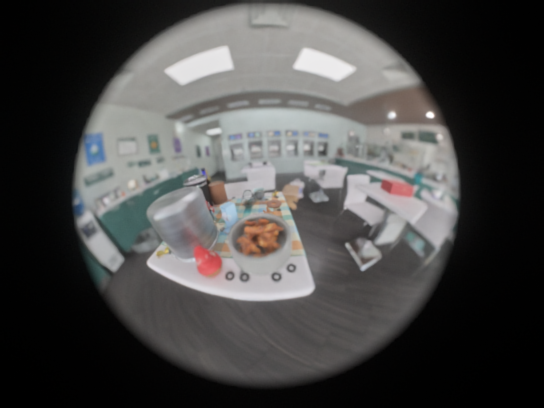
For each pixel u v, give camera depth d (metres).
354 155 4.141
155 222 0.149
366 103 1.472
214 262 0.194
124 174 0.842
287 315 0.422
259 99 2.361
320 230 1.229
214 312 0.418
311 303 0.475
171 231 0.172
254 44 0.491
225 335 0.262
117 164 0.640
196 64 0.600
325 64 0.752
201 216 0.245
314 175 2.241
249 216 0.319
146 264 0.605
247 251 0.212
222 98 1.954
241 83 1.516
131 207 0.822
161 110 1.349
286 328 0.328
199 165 4.231
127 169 0.907
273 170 1.464
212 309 0.438
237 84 1.535
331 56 0.522
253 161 3.920
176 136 2.427
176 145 2.539
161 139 1.824
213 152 5.863
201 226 0.241
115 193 0.591
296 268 0.206
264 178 1.502
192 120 2.756
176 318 0.258
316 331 0.261
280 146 3.740
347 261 0.727
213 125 3.639
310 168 2.326
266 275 0.199
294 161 4.059
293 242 0.286
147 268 0.565
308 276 0.182
